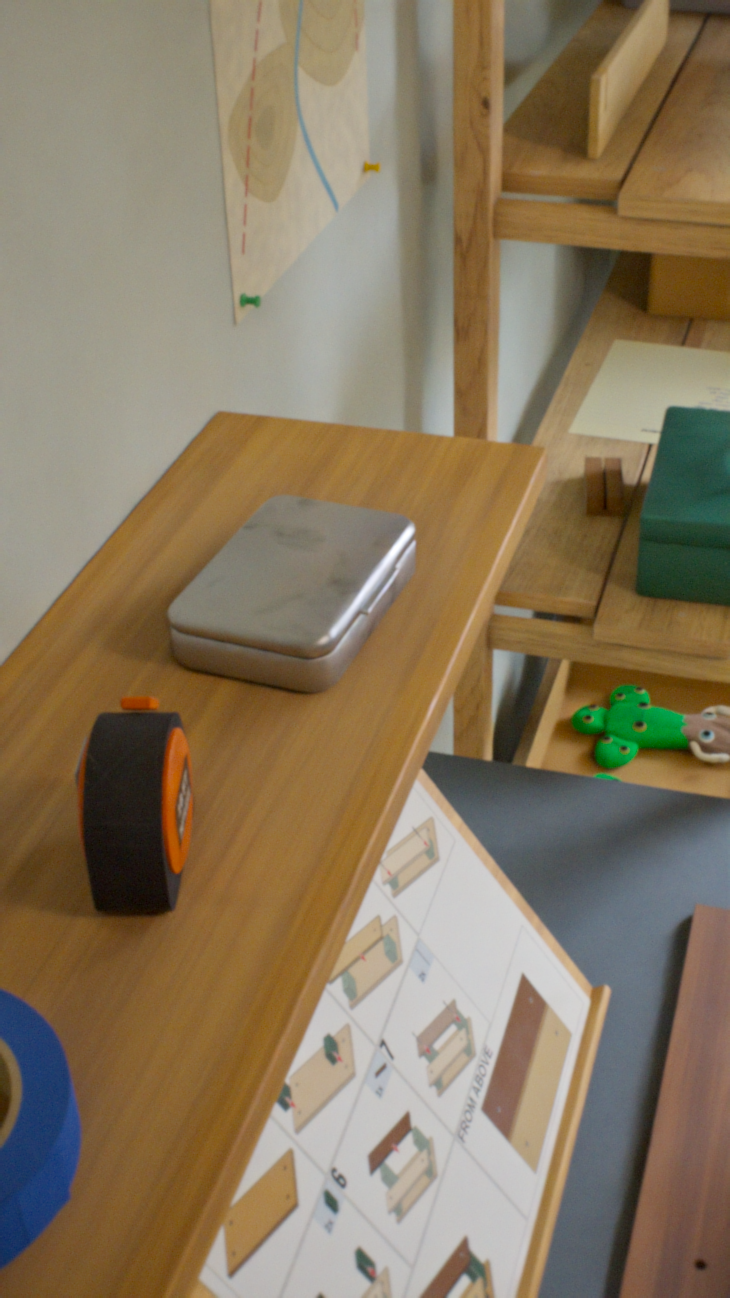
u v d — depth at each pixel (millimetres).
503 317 1729
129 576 785
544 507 1683
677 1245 1031
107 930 579
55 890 597
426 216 1352
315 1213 886
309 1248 871
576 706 2080
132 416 828
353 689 702
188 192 857
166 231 836
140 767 563
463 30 1222
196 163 862
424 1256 945
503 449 893
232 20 879
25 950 571
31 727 683
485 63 1231
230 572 730
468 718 1590
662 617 1503
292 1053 546
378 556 740
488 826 1406
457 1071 1043
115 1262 462
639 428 1836
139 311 818
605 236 1293
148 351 836
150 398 847
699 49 1664
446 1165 996
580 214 1289
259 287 982
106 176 759
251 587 719
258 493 854
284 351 1046
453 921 1106
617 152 1357
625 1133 1123
